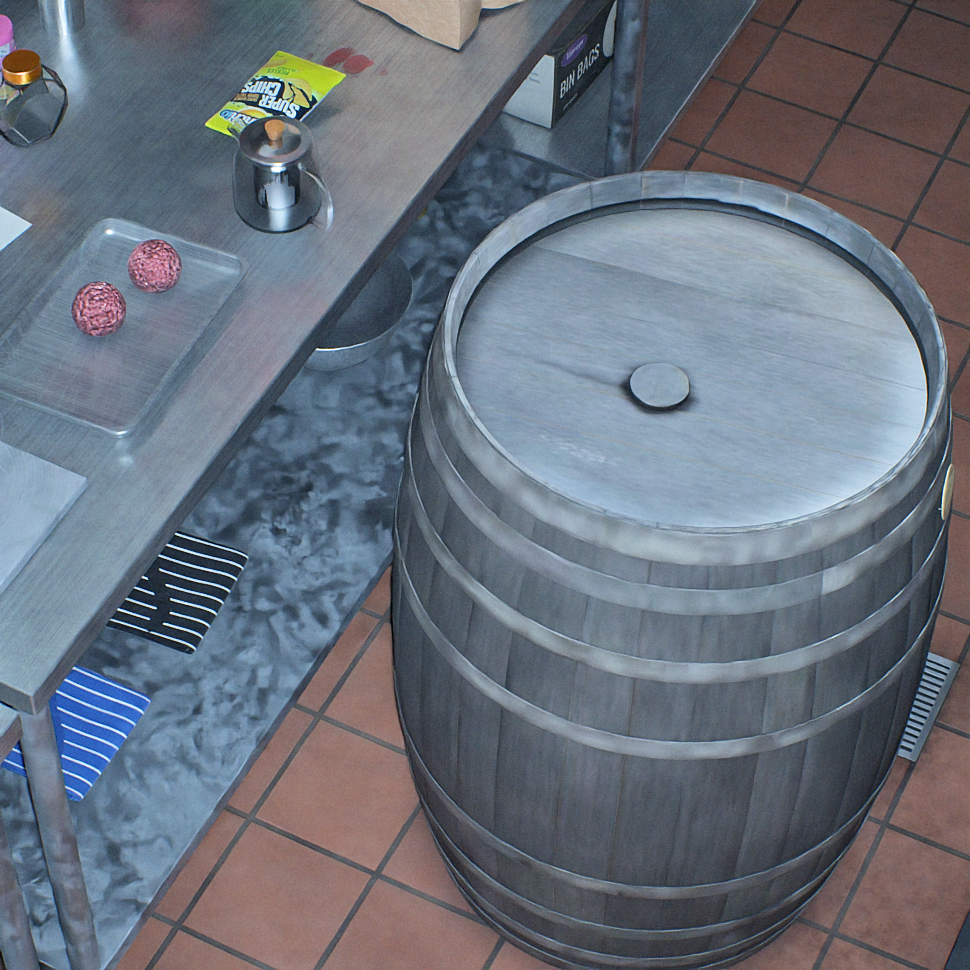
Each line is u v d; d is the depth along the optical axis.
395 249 3.843
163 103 3.068
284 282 2.858
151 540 2.597
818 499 2.659
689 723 2.732
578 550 2.611
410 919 3.327
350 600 3.376
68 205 2.937
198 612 3.336
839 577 2.640
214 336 2.796
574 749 2.800
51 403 2.715
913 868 3.402
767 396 2.759
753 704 2.723
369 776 3.483
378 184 2.976
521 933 3.227
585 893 3.028
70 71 3.107
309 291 2.849
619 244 2.917
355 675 3.602
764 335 2.823
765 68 4.567
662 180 2.933
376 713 3.557
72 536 2.593
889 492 2.623
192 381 2.748
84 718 3.217
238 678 3.282
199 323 2.804
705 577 2.593
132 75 3.104
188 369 2.760
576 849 2.947
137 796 3.149
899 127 4.467
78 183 2.964
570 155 4.080
